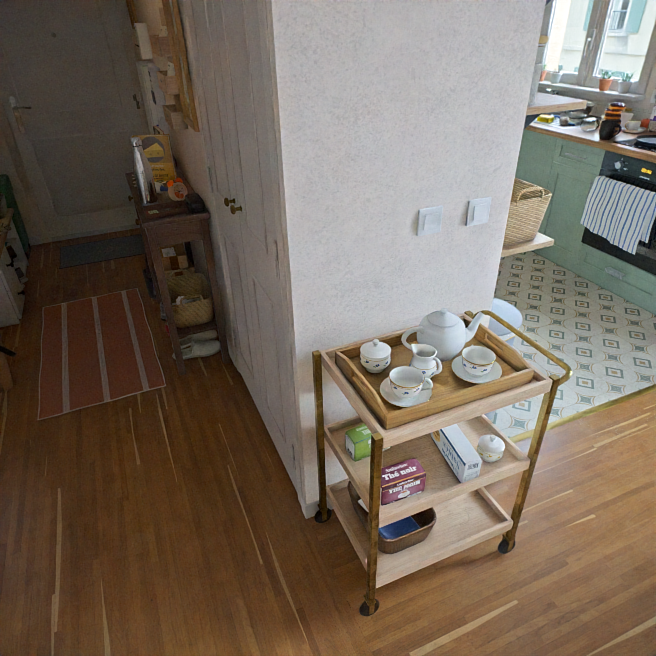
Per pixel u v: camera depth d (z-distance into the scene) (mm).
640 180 2868
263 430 2326
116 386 2620
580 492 1989
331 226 1348
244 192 1646
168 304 2465
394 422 1240
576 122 3538
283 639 1556
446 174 1409
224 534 1872
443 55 1235
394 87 1227
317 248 1365
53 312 3286
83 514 1962
